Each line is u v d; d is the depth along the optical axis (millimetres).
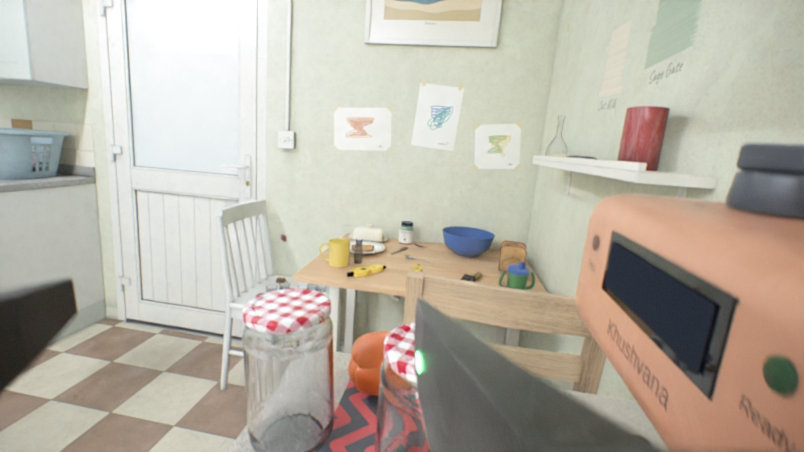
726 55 583
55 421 1530
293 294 396
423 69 1785
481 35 1701
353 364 455
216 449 1452
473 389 56
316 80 1883
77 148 2196
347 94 1868
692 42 672
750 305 86
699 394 99
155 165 2147
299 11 1838
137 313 2331
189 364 1965
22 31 1786
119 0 1991
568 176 1302
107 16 2018
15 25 1787
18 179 1916
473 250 1621
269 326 330
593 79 1155
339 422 419
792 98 460
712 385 94
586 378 748
